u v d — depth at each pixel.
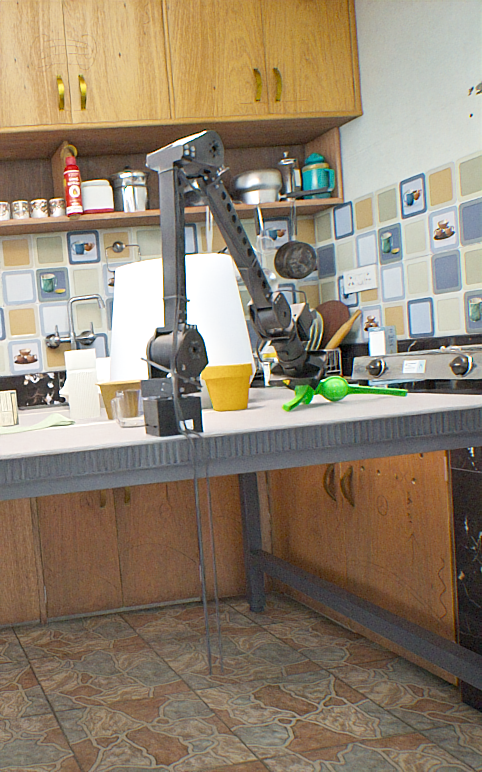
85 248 3.423
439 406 1.464
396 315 3.057
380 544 2.244
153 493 2.857
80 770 1.789
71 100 2.973
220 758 1.782
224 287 1.957
